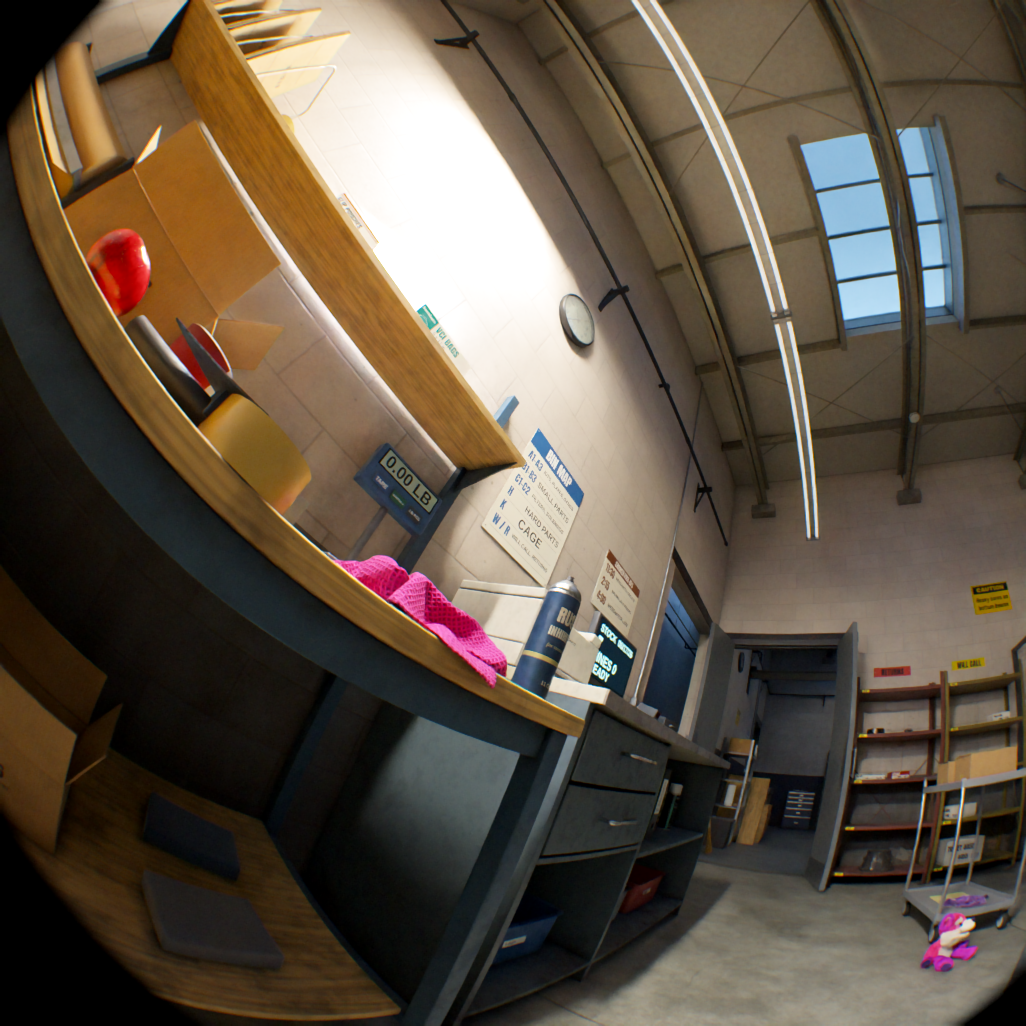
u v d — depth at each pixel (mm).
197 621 581
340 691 815
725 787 4383
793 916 997
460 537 1317
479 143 1538
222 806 450
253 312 753
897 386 3405
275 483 249
